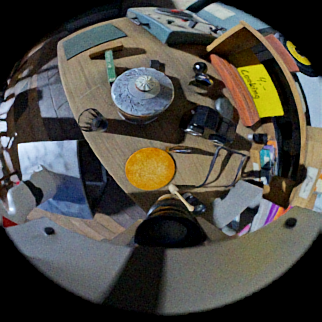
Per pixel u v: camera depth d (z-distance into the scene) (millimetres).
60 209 312
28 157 231
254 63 168
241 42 116
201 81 197
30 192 150
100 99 199
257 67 172
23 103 418
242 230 669
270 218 1042
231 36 95
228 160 326
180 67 229
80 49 125
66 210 322
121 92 128
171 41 177
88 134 207
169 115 249
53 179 292
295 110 1021
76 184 327
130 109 139
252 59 160
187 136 271
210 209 314
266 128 351
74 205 333
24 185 137
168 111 246
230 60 225
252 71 201
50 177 280
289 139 918
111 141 225
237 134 320
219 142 223
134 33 157
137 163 246
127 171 243
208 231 50
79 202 339
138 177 253
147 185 262
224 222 238
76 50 121
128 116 160
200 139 282
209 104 272
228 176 341
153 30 145
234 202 286
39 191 194
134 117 159
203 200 329
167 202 78
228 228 328
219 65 228
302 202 132
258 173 355
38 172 231
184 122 218
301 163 136
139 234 52
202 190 318
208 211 310
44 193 222
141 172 253
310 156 104
